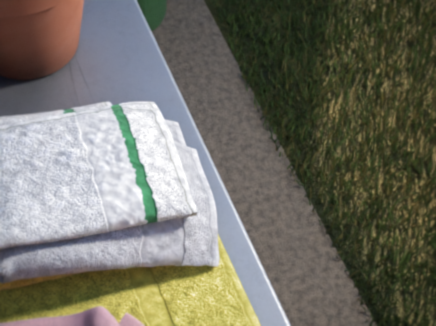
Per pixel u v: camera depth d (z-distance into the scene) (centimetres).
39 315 79.5
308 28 223.2
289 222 191.4
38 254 77.0
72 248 77.8
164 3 221.0
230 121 206.3
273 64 216.0
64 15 89.1
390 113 208.7
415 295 182.4
